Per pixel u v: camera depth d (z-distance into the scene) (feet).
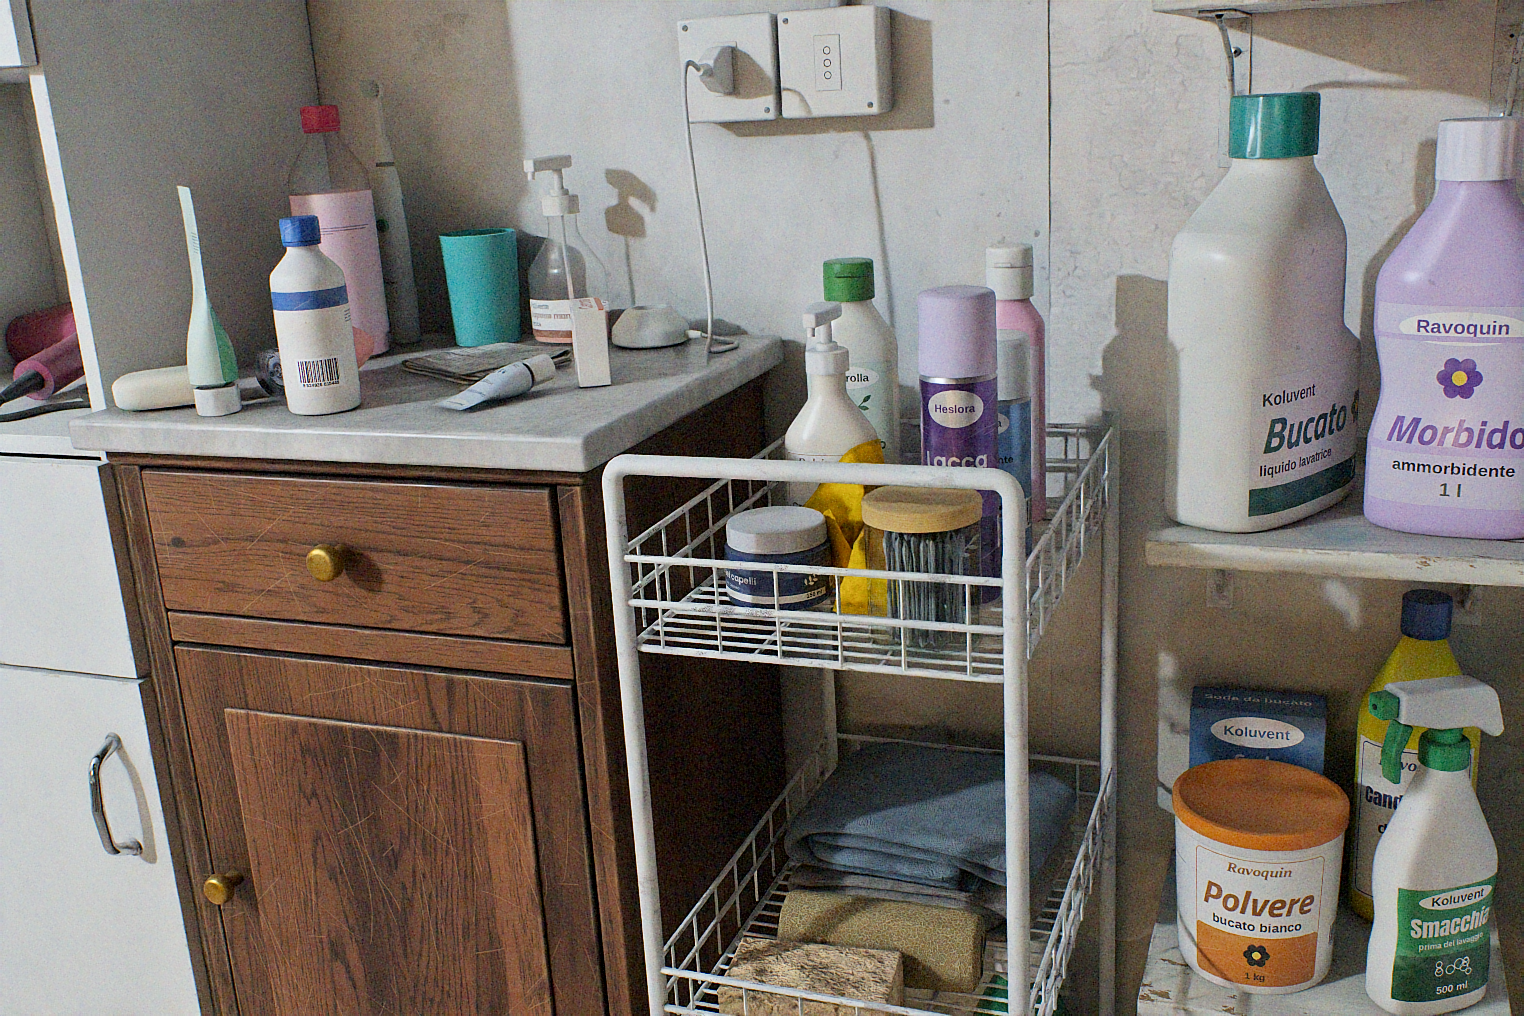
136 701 4.046
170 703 3.925
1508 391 3.088
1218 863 3.573
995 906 3.725
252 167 4.341
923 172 4.024
